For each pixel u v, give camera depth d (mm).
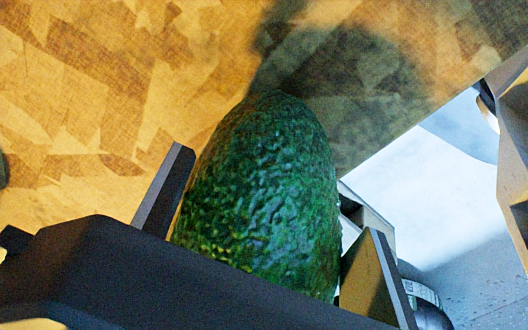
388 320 117
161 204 109
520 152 468
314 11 153
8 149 222
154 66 177
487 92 637
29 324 63
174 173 125
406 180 1143
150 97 187
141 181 219
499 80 609
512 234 426
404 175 1135
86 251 72
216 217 136
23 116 206
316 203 142
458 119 822
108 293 68
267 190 136
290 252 135
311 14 154
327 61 164
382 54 158
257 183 137
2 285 70
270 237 133
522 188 437
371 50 158
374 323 90
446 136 849
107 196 230
